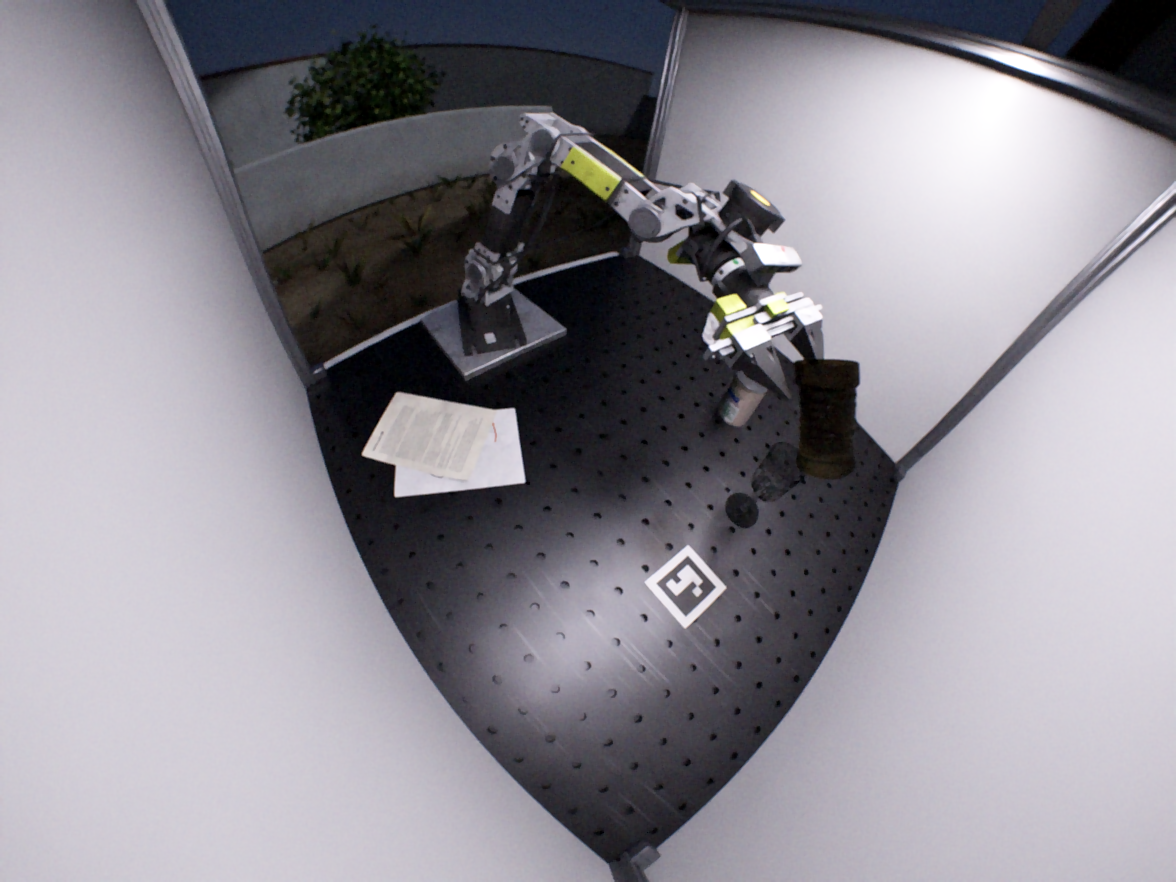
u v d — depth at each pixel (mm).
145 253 96
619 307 850
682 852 207
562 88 7799
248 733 65
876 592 416
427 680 347
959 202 289
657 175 816
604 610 449
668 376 721
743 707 367
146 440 84
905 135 297
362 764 115
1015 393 288
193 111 146
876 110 307
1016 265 255
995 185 223
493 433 594
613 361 728
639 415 651
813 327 345
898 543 456
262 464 241
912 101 249
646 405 667
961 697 132
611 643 432
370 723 160
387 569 439
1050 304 225
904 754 139
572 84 7816
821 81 342
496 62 5957
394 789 119
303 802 62
